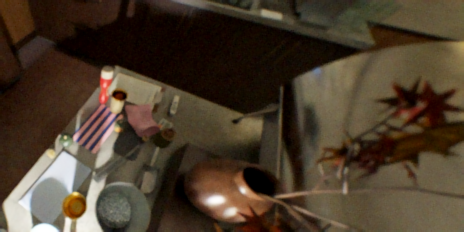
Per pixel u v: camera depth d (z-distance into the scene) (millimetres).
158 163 635
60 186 584
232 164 350
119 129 664
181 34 1436
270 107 1895
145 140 659
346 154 179
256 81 1424
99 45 1969
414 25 1112
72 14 1829
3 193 1399
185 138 691
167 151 661
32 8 2050
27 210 549
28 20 2278
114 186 477
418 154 135
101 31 1810
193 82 1732
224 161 365
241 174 315
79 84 2042
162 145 644
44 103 1887
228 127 721
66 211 472
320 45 1076
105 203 536
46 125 1740
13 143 1632
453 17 1026
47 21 2089
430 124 124
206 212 380
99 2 1579
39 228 460
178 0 1251
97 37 1896
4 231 493
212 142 683
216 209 353
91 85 2036
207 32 1330
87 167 618
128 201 543
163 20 1423
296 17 1096
